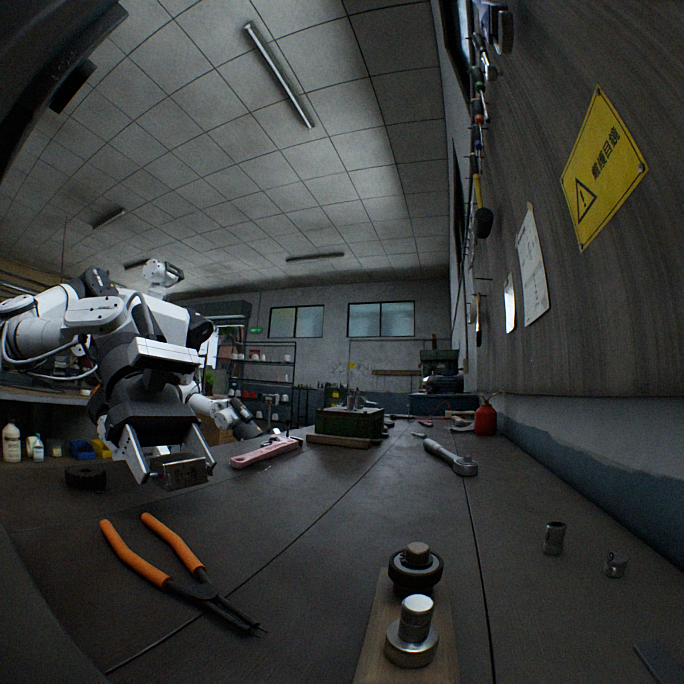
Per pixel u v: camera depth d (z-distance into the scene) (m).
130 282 7.168
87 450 1.123
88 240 4.494
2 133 0.052
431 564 0.139
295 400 6.896
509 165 0.553
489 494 0.343
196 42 1.423
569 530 0.201
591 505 0.241
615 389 0.220
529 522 0.240
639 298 0.180
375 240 4.903
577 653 0.062
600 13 0.099
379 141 2.683
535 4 0.186
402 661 0.076
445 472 0.470
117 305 0.339
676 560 0.092
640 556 0.118
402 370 6.244
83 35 0.058
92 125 1.958
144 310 0.321
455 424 1.027
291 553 0.205
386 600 0.131
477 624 0.110
